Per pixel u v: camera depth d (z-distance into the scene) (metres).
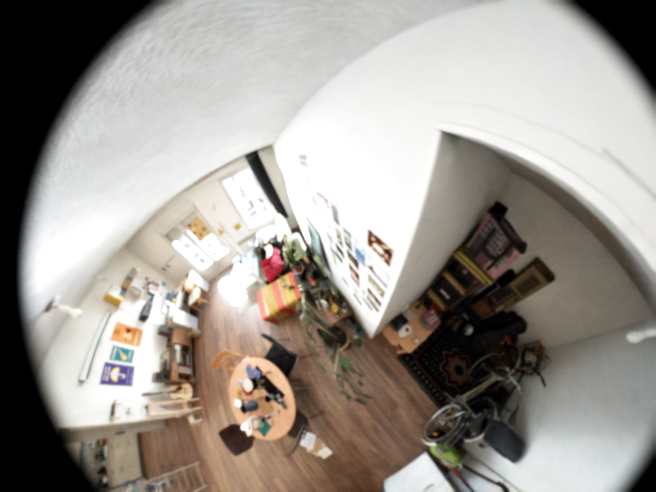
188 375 1.034
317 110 0.268
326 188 0.595
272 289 2.053
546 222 0.674
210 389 1.131
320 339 2.030
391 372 1.720
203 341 1.671
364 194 0.377
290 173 1.257
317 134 0.368
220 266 2.755
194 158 0.280
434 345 1.910
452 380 1.519
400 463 0.783
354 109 0.186
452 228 0.515
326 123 0.288
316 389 1.549
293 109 0.314
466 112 0.070
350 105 0.182
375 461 0.836
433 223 0.351
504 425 0.435
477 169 0.270
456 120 0.087
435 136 0.124
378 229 0.419
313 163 0.560
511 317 1.222
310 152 0.515
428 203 0.238
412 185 0.226
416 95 0.092
